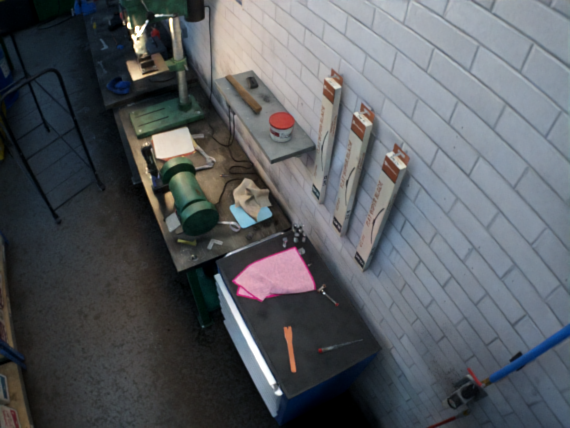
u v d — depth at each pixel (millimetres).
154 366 2352
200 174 2252
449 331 1166
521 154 733
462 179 922
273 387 1471
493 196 845
